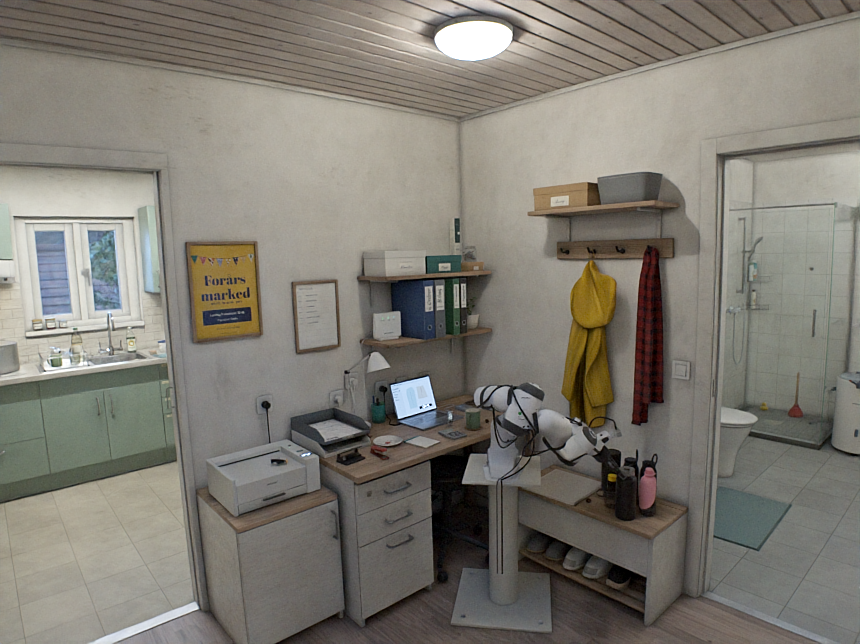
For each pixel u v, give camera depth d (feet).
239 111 8.052
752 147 6.982
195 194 7.734
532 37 6.852
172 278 7.575
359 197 9.594
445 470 9.437
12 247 13.222
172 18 5.894
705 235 7.582
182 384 7.778
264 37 6.604
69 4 5.367
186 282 7.752
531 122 9.694
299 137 8.739
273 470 7.598
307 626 7.594
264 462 7.900
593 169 8.865
